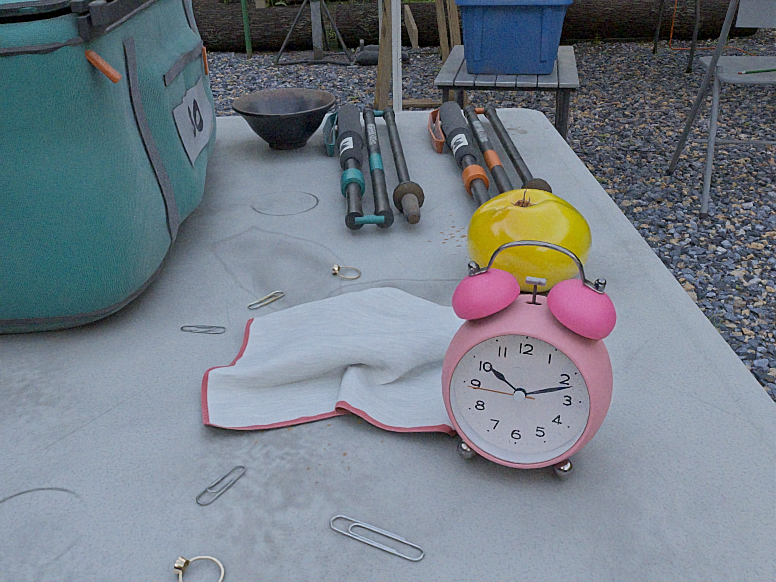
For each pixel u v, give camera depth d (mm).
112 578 340
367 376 464
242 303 566
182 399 460
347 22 5430
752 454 403
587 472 394
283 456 411
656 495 378
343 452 413
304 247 653
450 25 3128
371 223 664
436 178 801
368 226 690
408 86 4376
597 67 4755
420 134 946
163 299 575
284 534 361
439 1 3761
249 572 341
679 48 5158
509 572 338
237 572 341
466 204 733
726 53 5035
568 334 359
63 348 515
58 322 519
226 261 632
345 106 962
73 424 441
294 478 395
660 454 405
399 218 705
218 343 516
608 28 5417
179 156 623
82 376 485
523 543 352
